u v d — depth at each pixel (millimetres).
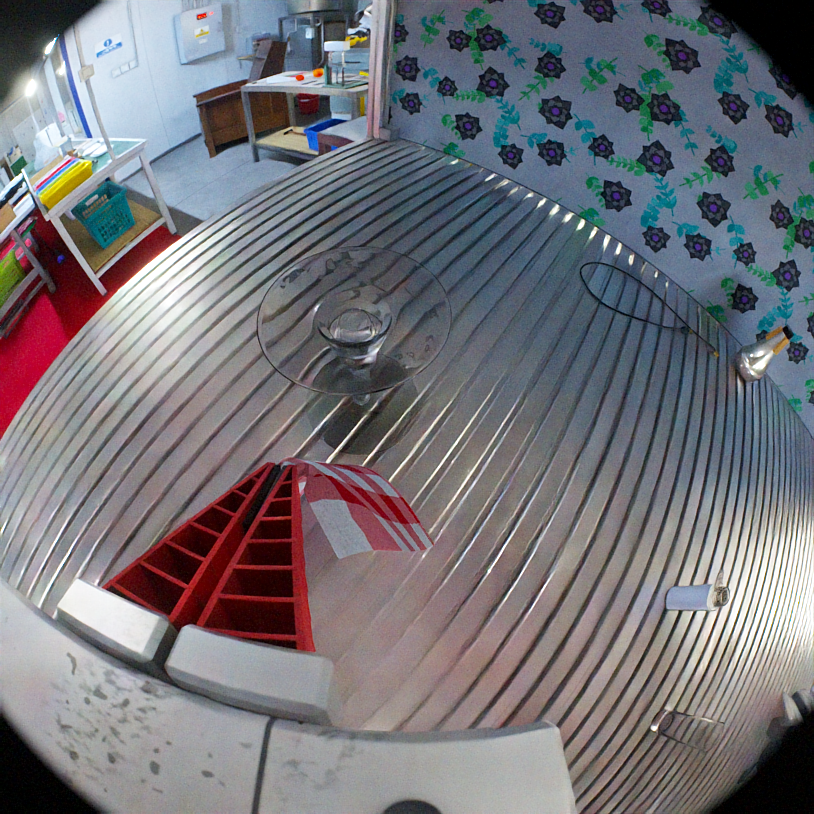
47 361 1353
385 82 584
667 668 269
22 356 1348
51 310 1523
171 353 409
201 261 488
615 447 400
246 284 467
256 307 453
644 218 528
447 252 523
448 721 254
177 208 1979
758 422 448
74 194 968
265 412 391
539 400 420
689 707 233
